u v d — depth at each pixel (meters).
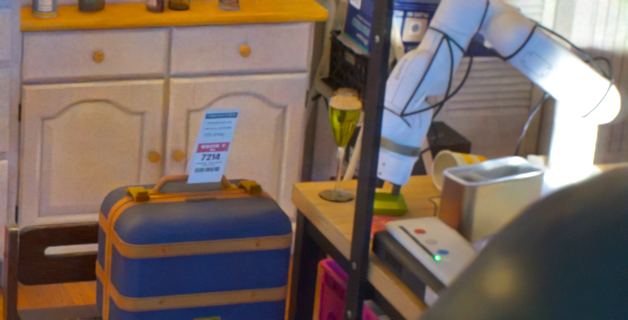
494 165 3.417
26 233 3.626
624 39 6.153
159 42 5.221
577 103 3.342
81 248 5.379
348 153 5.669
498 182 3.319
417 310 3.093
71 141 5.258
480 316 0.780
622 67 6.190
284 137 5.447
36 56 5.136
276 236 3.453
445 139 5.599
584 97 3.334
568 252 0.764
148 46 5.216
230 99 5.352
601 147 6.282
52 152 5.254
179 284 3.434
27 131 5.209
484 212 3.327
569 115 3.464
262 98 5.386
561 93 3.333
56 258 3.662
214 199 3.477
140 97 5.266
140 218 3.390
